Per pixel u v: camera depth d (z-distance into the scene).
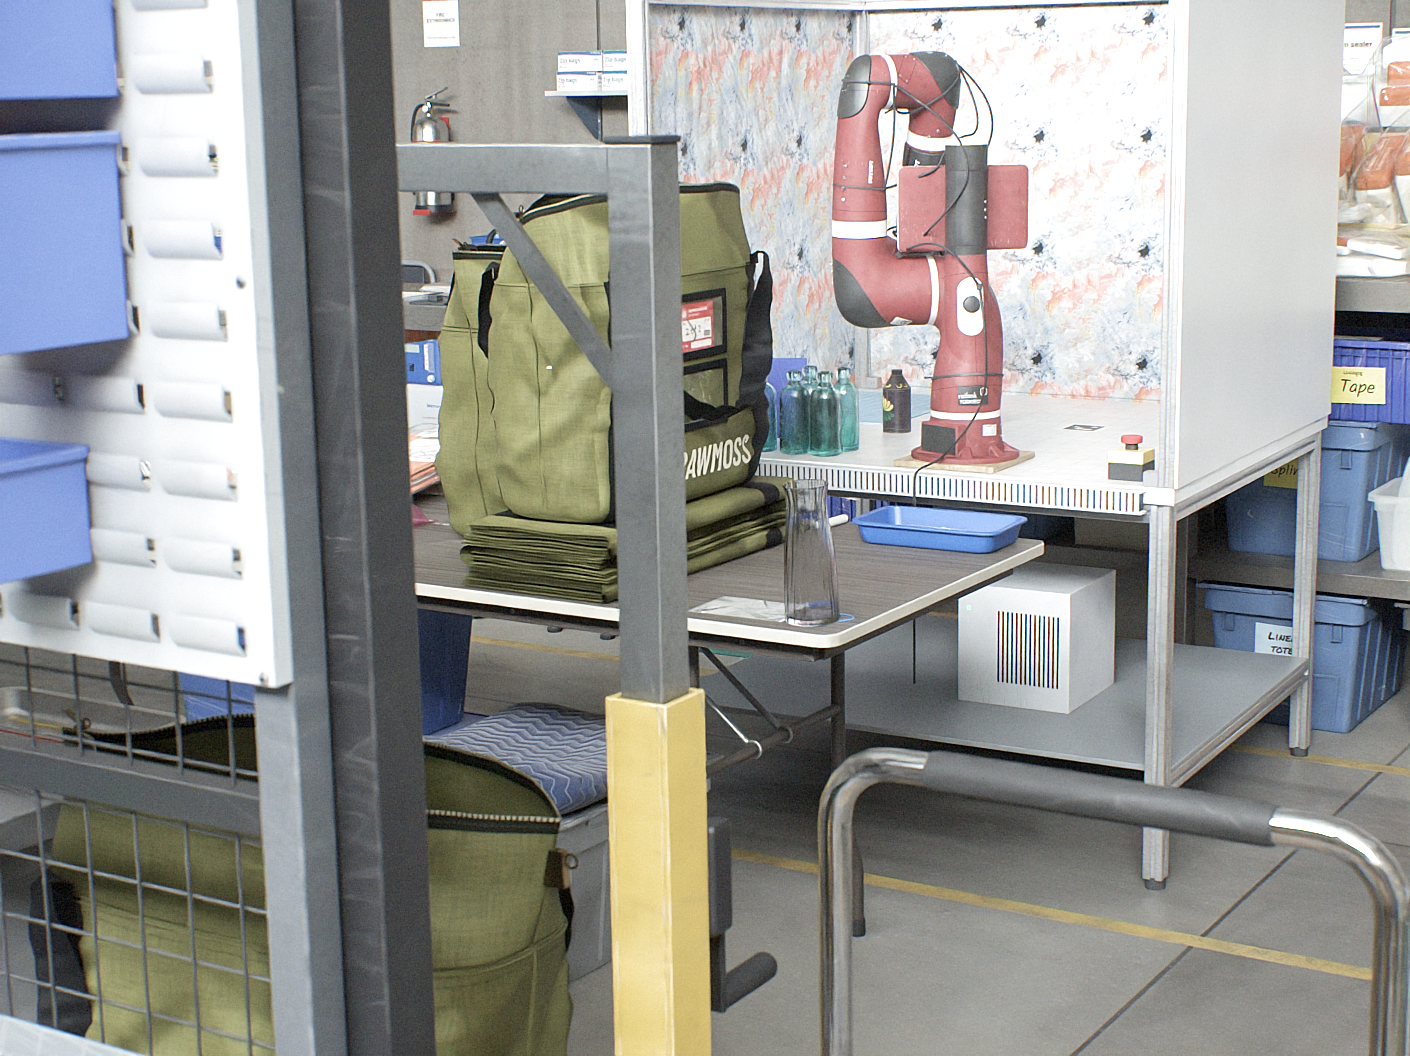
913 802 4.845
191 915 1.627
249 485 1.416
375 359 1.439
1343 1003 3.769
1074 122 5.160
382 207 1.431
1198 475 4.226
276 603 1.428
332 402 1.440
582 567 3.476
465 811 2.166
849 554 3.776
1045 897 4.275
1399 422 5.119
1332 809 4.750
